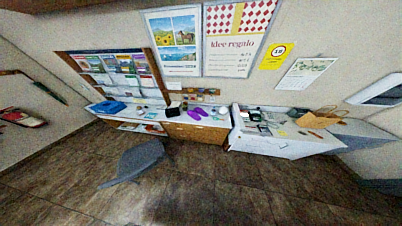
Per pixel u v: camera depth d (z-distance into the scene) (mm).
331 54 755
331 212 943
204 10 683
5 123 1265
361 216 916
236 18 689
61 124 1745
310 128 1046
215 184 1161
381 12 566
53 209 1003
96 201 1051
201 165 1358
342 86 926
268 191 1093
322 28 657
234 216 934
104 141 1768
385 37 638
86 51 1101
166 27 806
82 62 1230
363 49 701
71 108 1843
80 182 1210
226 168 1317
